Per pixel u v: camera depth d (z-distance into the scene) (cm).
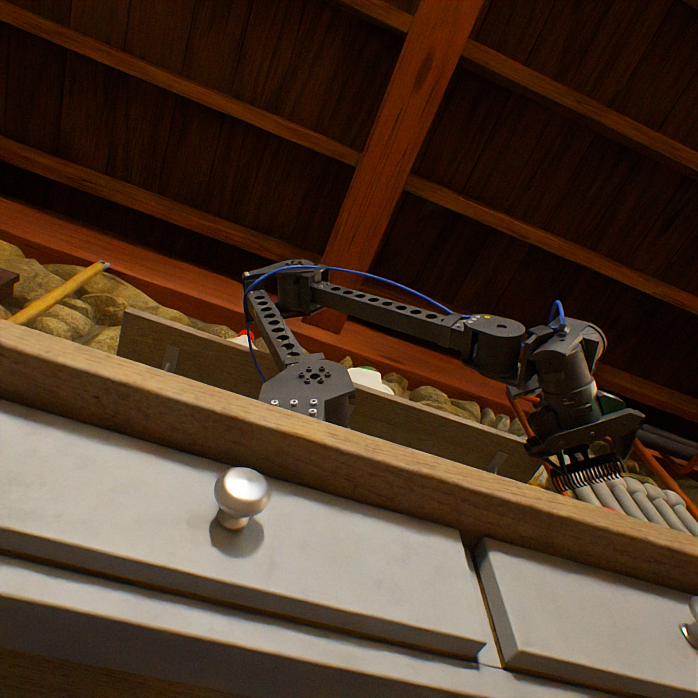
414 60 120.9
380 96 153.9
